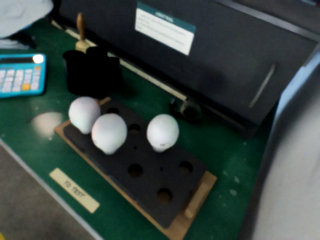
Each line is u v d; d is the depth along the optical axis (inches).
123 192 15.48
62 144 17.74
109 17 25.39
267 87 18.81
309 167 13.49
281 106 33.36
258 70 18.51
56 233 35.83
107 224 13.98
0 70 21.88
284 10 18.15
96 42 29.52
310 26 15.83
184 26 20.39
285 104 31.28
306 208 11.24
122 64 28.07
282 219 13.07
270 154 24.09
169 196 15.97
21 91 20.57
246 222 19.03
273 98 19.00
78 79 21.25
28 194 39.47
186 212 14.63
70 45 29.50
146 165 16.64
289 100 30.15
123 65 28.08
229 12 17.45
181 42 21.49
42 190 40.53
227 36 18.55
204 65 21.34
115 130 14.53
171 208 14.52
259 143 22.65
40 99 20.95
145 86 26.02
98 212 14.42
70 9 29.37
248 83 19.64
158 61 24.52
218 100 22.52
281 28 15.92
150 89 25.78
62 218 37.72
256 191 21.38
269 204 16.35
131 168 16.81
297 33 15.33
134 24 23.77
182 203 14.94
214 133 22.42
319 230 9.27
